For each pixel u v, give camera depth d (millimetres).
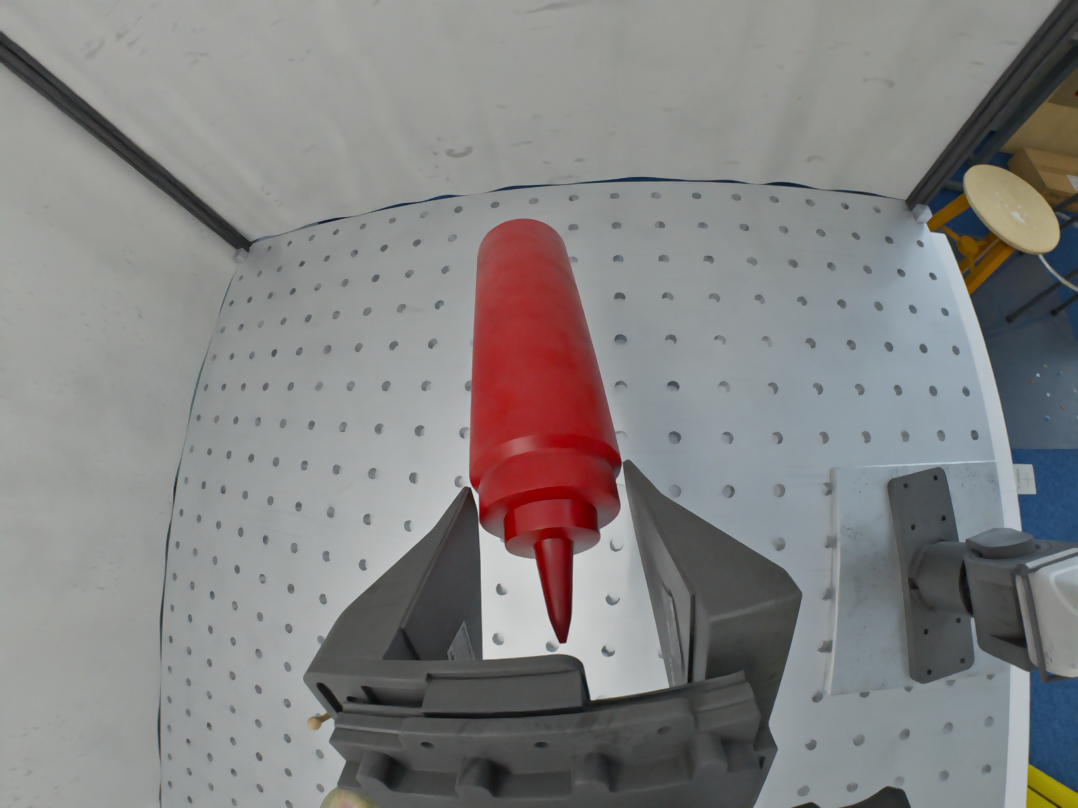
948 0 166
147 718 362
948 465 275
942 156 291
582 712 53
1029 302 815
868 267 364
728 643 66
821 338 355
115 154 344
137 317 418
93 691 300
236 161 424
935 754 206
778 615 64
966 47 191
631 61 306
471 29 284
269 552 416
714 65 290
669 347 388
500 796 50
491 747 52
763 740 71
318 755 331
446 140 416
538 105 365
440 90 347
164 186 415
